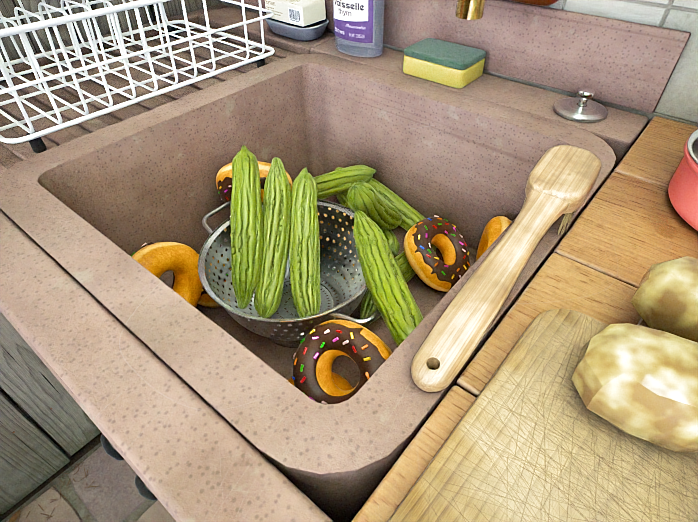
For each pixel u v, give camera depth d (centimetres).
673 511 20.7
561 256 35.5
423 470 23.7
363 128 66.9
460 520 20.5
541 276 33.9
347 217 55.3
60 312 31.7
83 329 30.6
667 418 20.7
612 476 21.8
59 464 110.5
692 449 21.4
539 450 22.8
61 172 46.5
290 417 25.9
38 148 49.6
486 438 23.2
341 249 57.8
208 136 58.6
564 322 28.7
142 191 54.6
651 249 36.0
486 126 53.9
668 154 46.6
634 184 42.7
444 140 58.8
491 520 20.5
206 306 56.9
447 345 27.3
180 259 50.5
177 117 54.0
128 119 53.2
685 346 22.1
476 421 23.9
